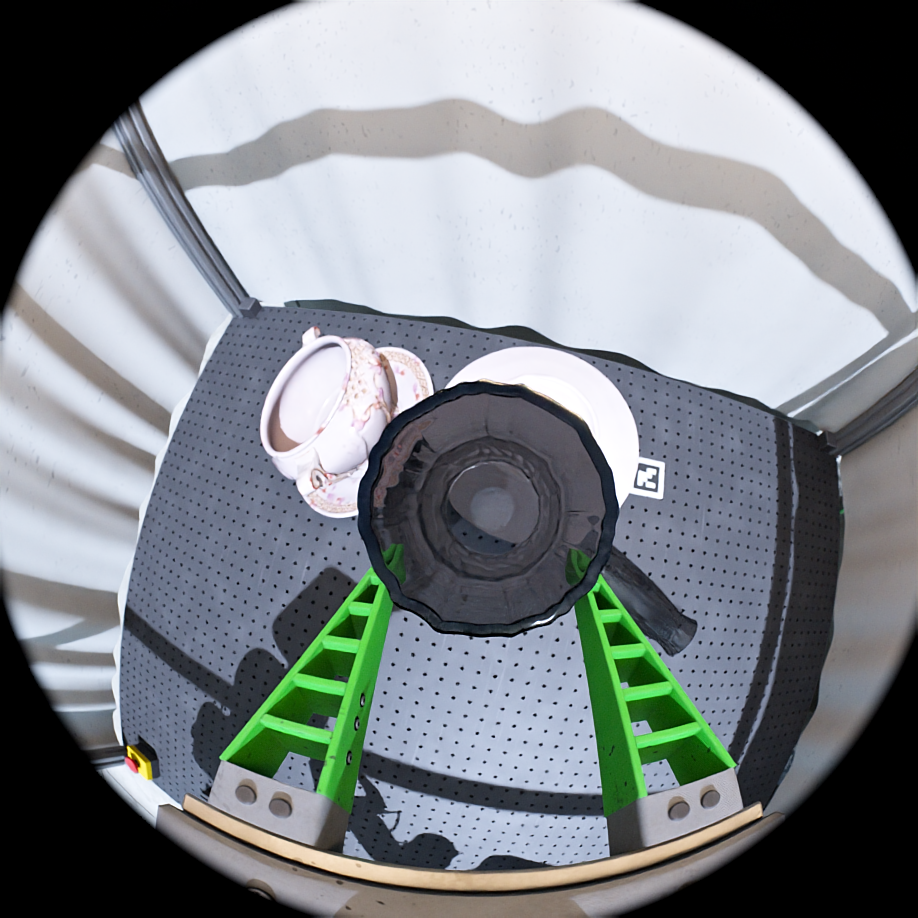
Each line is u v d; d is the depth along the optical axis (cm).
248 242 59.4
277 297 75.5
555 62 22.4
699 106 20.7
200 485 63.0
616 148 30.7
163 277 54.5
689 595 52.8
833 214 21.7
